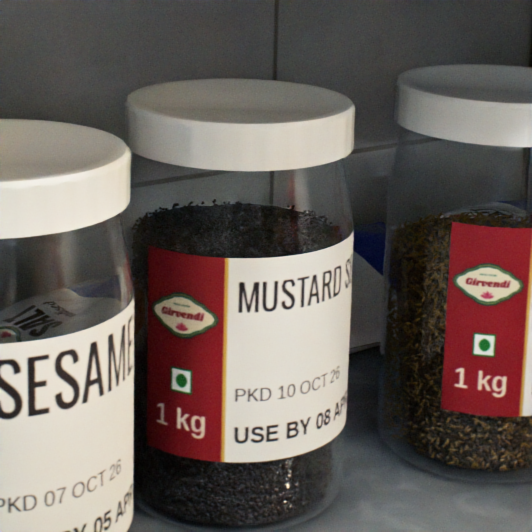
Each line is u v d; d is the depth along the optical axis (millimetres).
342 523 735
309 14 1137
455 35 1238
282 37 1126
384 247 1044
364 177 1208
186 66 1077
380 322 981
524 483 785
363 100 1190
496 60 1275
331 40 1156
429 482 783
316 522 736
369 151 1205
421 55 1219
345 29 1163
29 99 1003
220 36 1090
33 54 998
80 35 1017
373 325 976
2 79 988
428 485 779
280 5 1118
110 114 1045
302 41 1139
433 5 1216
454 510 752
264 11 1110
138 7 1041
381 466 801
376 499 762
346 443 829
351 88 1179
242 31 1101
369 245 1046
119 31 1036
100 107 1039
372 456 813
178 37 1067
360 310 980
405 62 1209
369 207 1218
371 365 947
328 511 748
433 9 1217
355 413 871
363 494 767
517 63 1291
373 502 759
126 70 1046
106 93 1040
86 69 1026
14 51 989
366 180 1210
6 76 989
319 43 1149
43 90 1008
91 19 1020
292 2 1125
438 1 1218
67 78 1018
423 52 1220
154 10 1050
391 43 1196
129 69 1047
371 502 759
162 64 1064
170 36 1063
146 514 740
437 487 777
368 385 914
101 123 1042
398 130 1220
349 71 1174
